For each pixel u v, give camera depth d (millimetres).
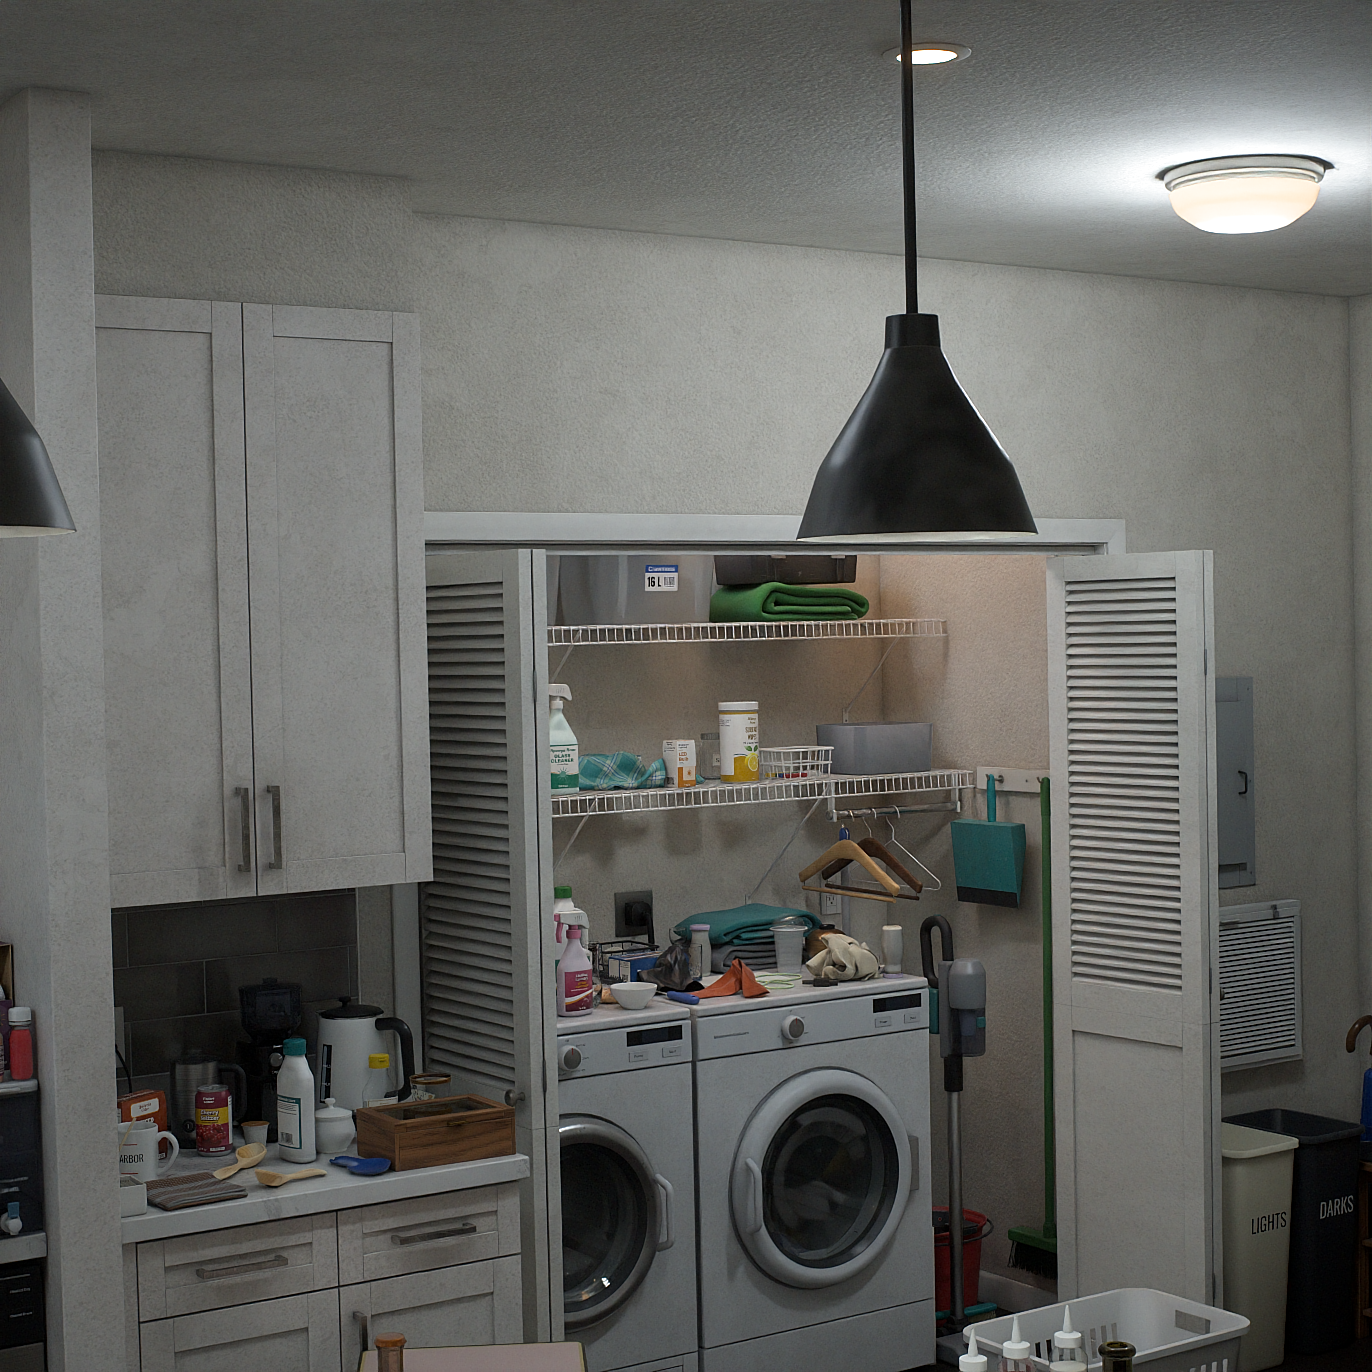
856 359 5404
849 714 6637
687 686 6333
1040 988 6187
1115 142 4223
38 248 3619
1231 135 4177
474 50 3459
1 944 3785
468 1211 4141
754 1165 5413
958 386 2123
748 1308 5494
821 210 4857
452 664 4705
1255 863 6146
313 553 4299
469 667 4638
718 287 5191
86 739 3669
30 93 3609
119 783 4099
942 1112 6538
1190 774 5478
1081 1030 5775
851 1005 5649
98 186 4086
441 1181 4090
